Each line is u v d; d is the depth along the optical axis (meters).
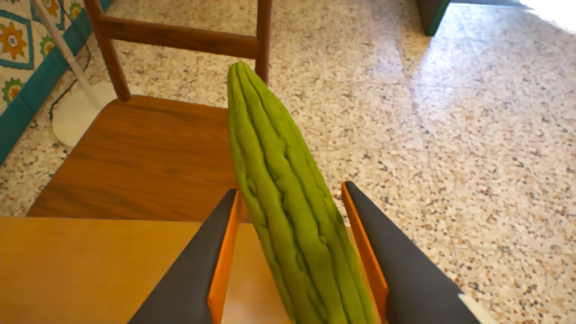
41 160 1.205
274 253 0.130
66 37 1.491
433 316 0.074
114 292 0.244
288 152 0.126
